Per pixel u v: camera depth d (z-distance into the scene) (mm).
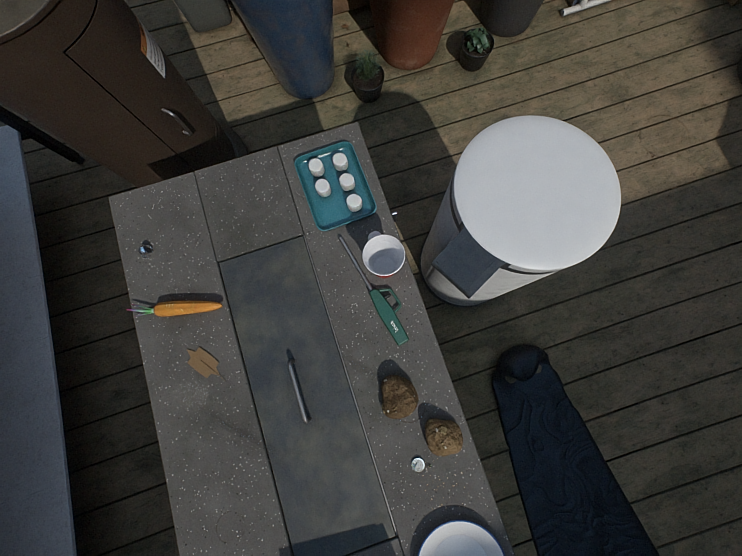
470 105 1523
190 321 736
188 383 713
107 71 797
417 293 745
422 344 725
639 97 1525
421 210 1434
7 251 1172
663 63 1554
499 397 1280
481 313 1355
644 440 1267
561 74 1549
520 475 1242
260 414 702
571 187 704
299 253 763
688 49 1565
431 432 655
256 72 1560
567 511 1220
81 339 1344
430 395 706
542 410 1280
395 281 750
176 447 690
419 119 1512
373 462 686
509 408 1277
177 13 1616
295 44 1210
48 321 1135
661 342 1331
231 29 1600
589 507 1220
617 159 1472
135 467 1259
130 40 828
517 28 1539
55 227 1428
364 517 666
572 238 686
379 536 660
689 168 1462
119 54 806
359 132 816
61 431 1071
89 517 1231
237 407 703
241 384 712
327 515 667
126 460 1264
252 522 665
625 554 1195
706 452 1260
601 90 1533
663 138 1488
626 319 1350
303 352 724
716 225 1416
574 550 1199
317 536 661
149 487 1248
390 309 719
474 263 701
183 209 783
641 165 1466
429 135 1497
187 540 660
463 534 654
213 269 757
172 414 702
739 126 1495
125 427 1284
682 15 1597
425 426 669
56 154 1488
